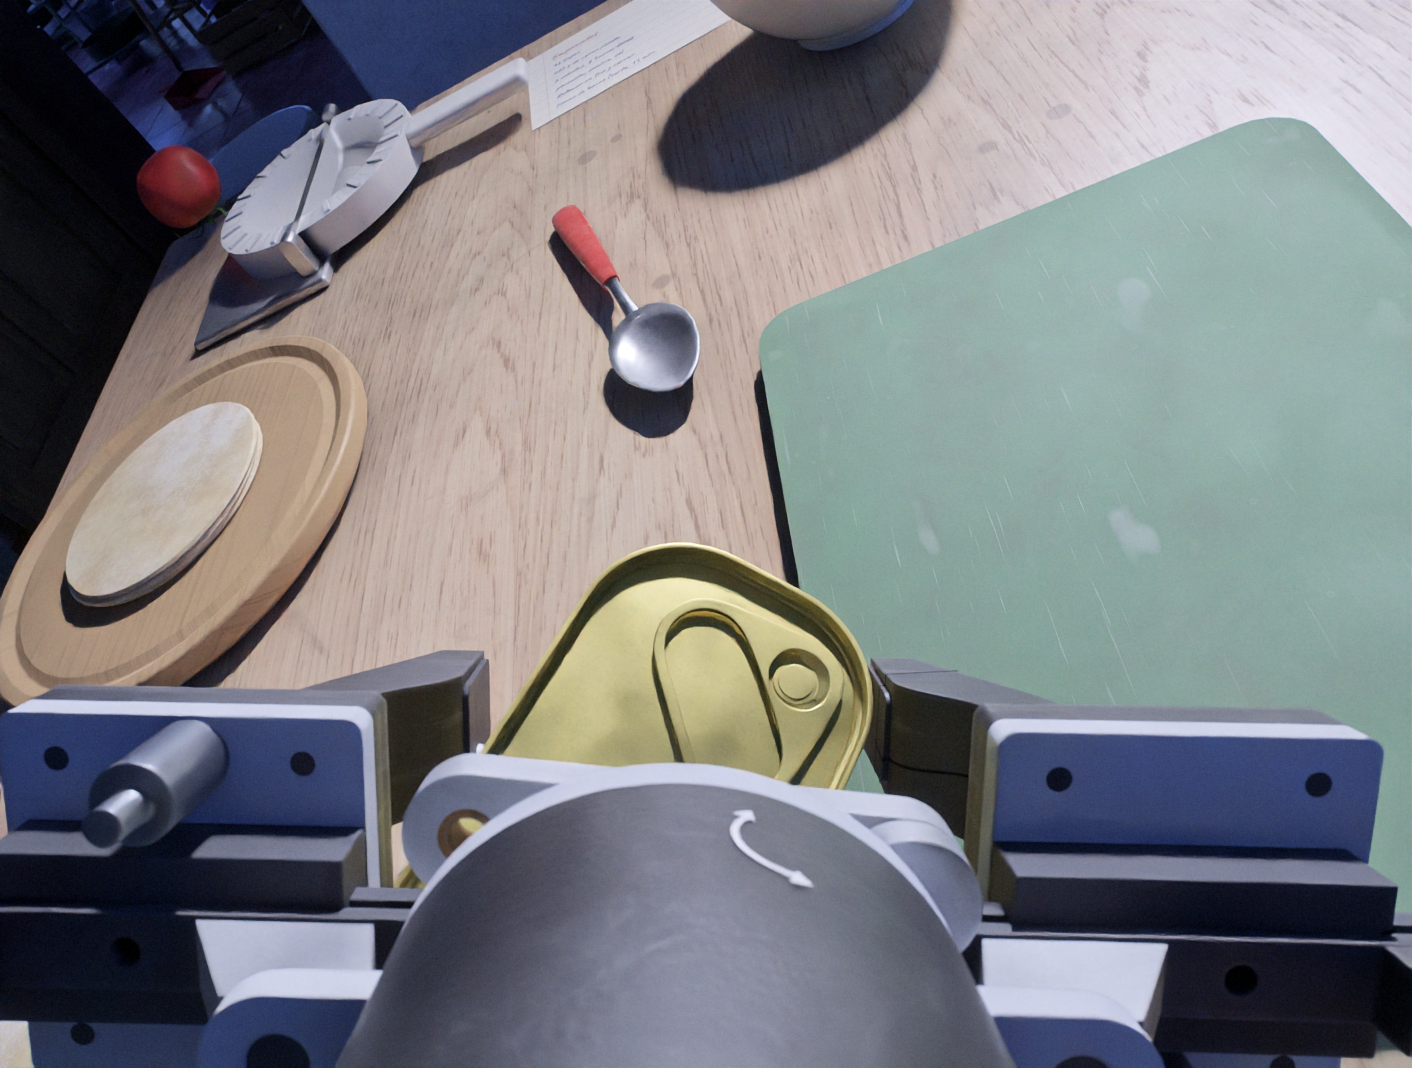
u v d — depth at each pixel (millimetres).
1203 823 110
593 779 85
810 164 459
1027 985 95
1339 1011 103
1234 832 110
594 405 427
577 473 405
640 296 459
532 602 373
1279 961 102
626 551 367
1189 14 400
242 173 1720
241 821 113
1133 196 341
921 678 169
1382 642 226
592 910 64
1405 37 342
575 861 71
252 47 3997
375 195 621
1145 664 247
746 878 68
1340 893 103
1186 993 103
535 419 440
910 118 445
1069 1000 88
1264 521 254
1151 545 264
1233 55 375
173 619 444
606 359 442
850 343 361
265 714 111
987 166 402
